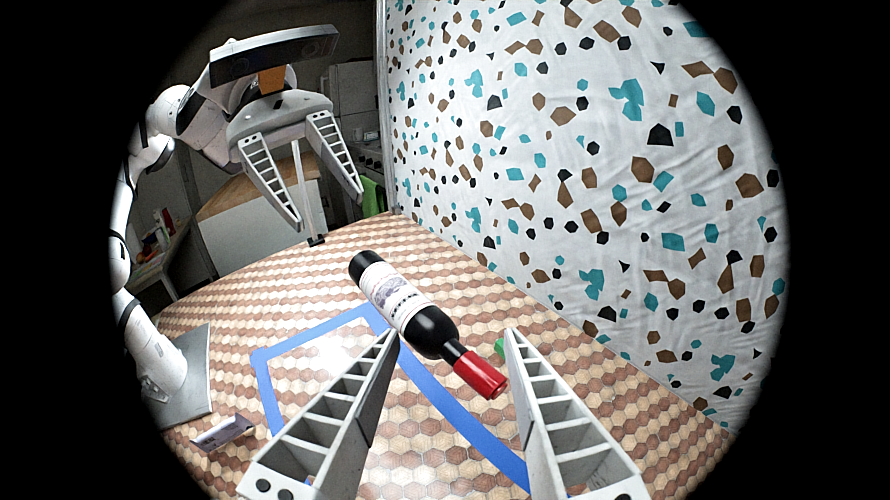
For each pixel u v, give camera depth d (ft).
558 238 1.622
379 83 2.473
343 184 0.598
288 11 3.956
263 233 3.161
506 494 0.828
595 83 0.990
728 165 0.578
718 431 0.668
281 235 3.344
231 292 2.034
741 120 0.421
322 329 1.750
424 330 0.380
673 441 0.799
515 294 2.059
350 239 2.843
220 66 0.318
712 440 0.644
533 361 0.302
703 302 0.870
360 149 4.609
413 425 1.190
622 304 1.353
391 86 2.482
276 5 3.385
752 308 0.580
